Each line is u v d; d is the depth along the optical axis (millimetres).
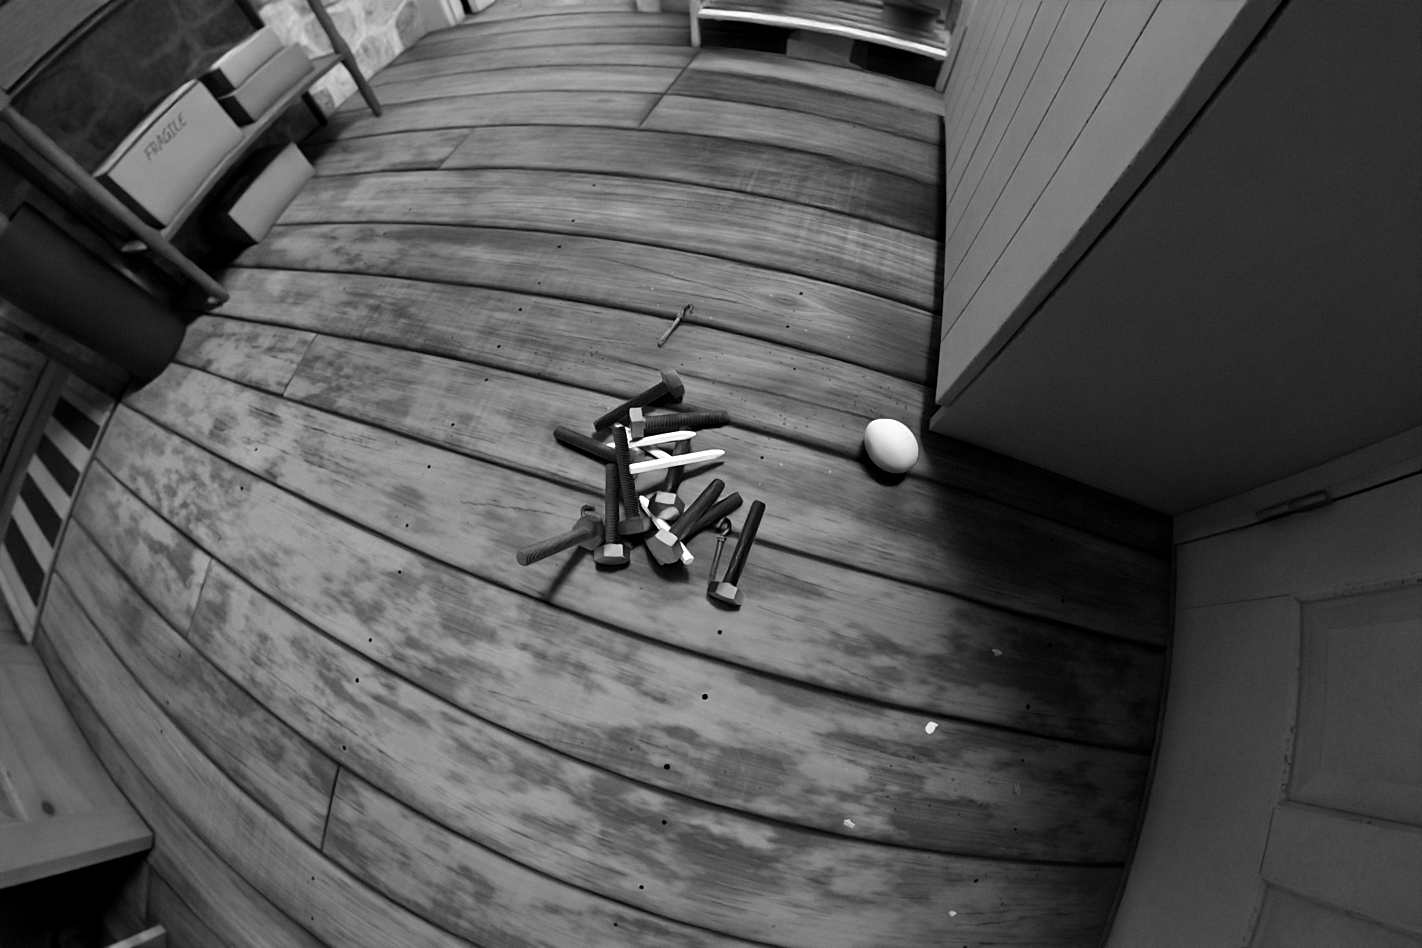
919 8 793
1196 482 455
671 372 592
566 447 612
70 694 487
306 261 770
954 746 486
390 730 503
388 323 694
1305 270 175
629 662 530
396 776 485
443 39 1115
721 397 626
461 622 545
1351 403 225
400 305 705
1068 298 318
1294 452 317
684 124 828
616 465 587
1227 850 286
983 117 503
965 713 497
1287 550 340
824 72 904
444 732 504
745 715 509
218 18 534
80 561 579
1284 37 83
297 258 778
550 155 812
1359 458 256
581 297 687
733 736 502
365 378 662
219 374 695
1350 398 223
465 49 1058
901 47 815
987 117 486
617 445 542
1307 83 91
